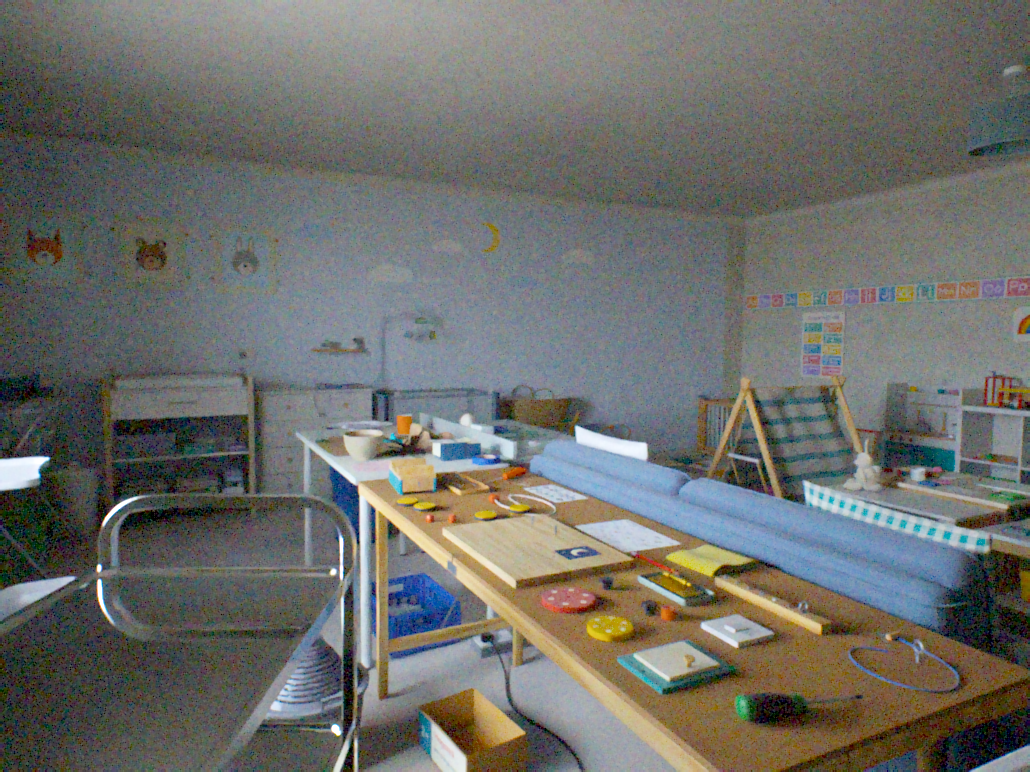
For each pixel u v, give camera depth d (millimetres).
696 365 7016
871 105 3680
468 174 5258
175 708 839
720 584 1404
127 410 4238
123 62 3174
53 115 3971
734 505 1737
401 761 2013
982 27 2776
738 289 7202
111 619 1097
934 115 3853
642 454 2303
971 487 3563
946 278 5376
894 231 5742
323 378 5309
